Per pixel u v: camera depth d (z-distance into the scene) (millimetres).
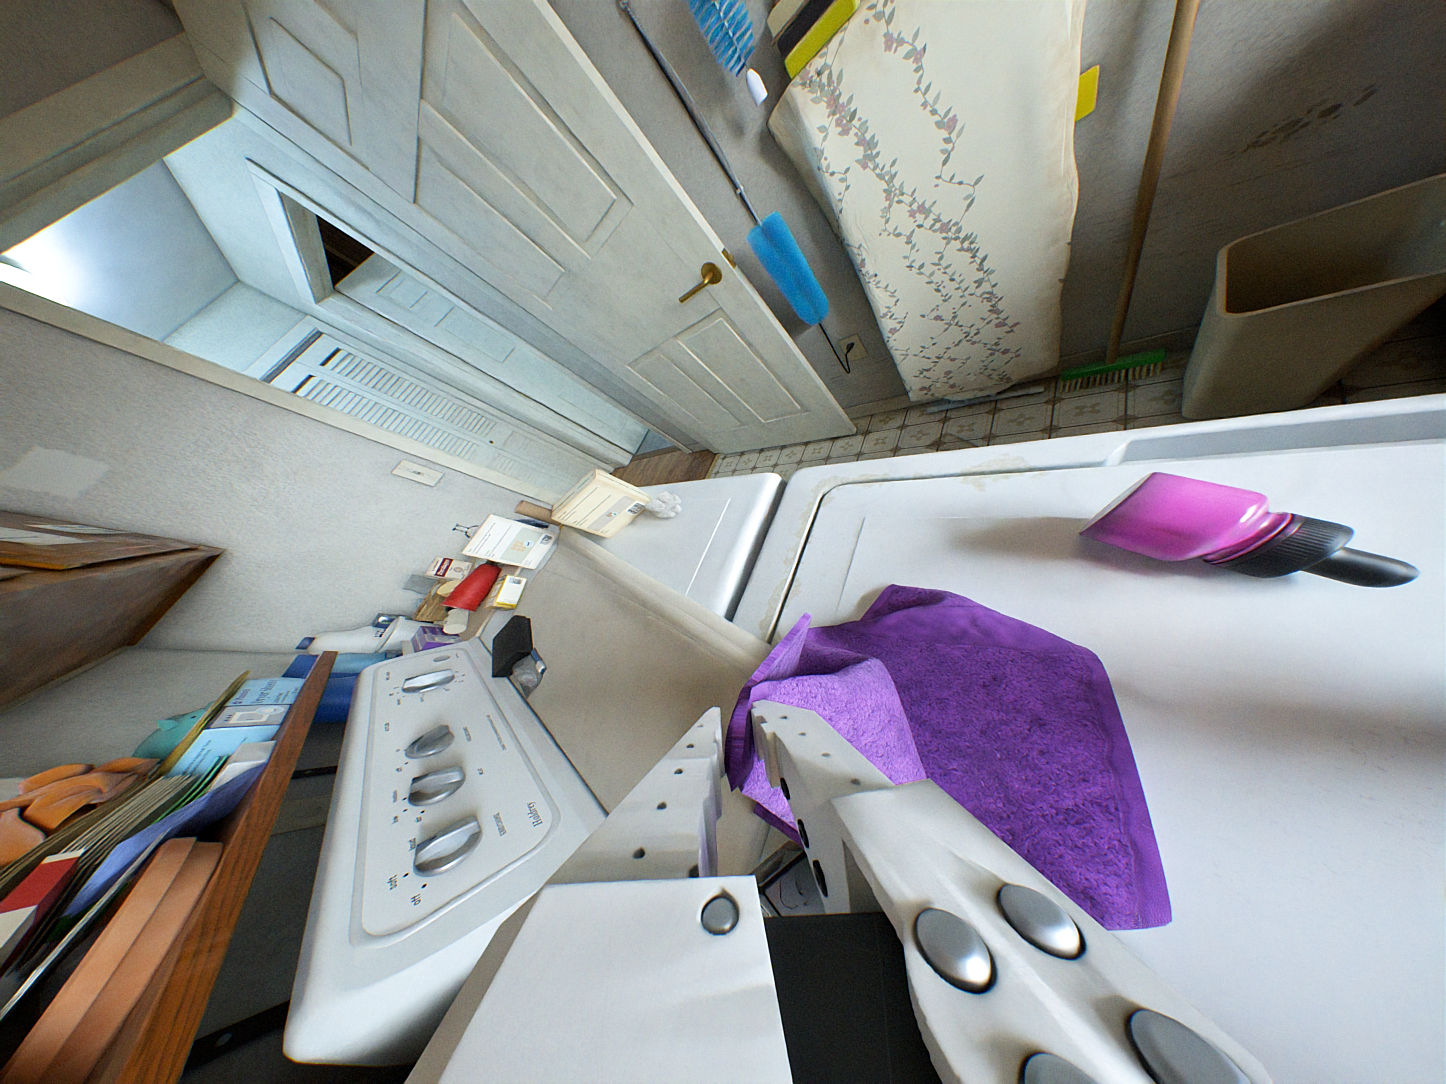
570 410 2718
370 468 1058
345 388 2066
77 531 632
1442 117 527
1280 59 514
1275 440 187
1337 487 156
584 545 600
